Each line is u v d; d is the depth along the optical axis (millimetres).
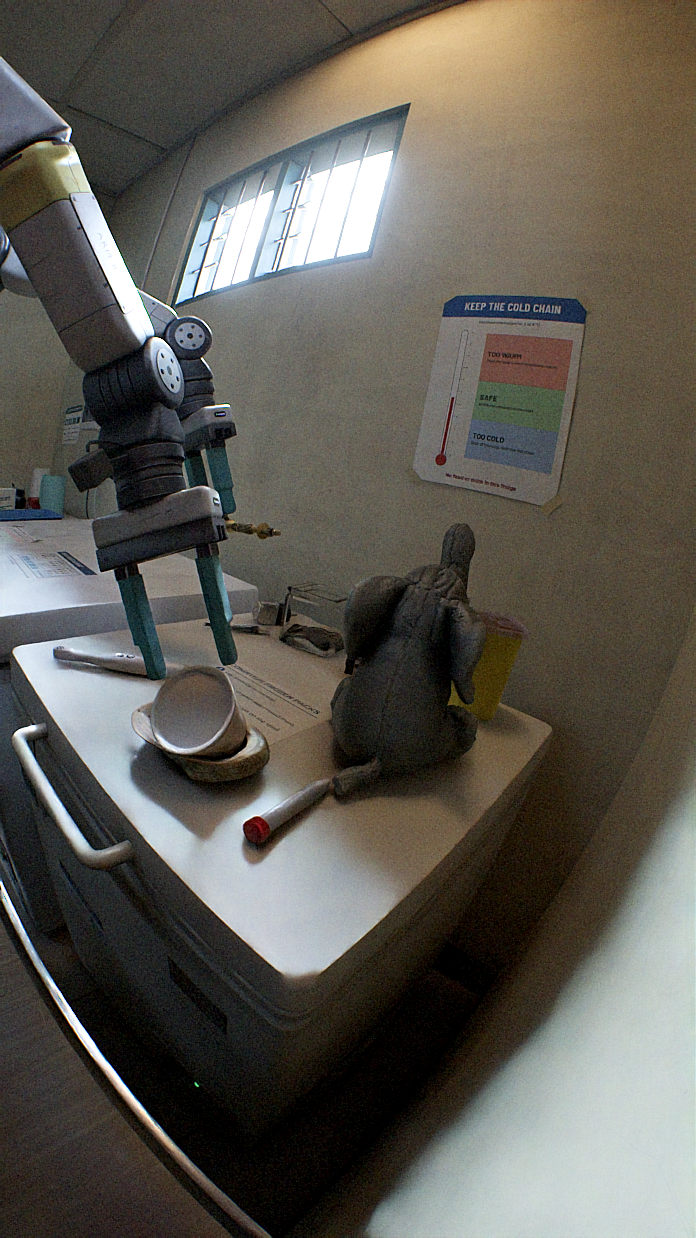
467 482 837
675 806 267
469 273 739
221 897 294
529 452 752
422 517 910
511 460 776
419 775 504
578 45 397
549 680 796
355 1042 586
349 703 475
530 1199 74
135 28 573
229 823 373
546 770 816
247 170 1077
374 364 916
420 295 816
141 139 1212
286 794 429
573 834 790
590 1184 60
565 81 457
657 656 668
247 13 573
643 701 690
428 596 473
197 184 1229
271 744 507
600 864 480
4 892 221
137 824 343
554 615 776
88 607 743
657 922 174
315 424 1039
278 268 1075
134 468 339
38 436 2119
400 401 895
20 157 150
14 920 205
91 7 446
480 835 480
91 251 230
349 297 921
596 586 721
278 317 1063
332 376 989
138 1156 114
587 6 331
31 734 446
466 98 597
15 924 203
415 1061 760
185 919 309
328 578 1079
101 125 1059
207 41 682
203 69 820
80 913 604
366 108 752
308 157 956
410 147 723
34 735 449
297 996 244
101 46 615
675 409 578
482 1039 431
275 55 771
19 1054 141
